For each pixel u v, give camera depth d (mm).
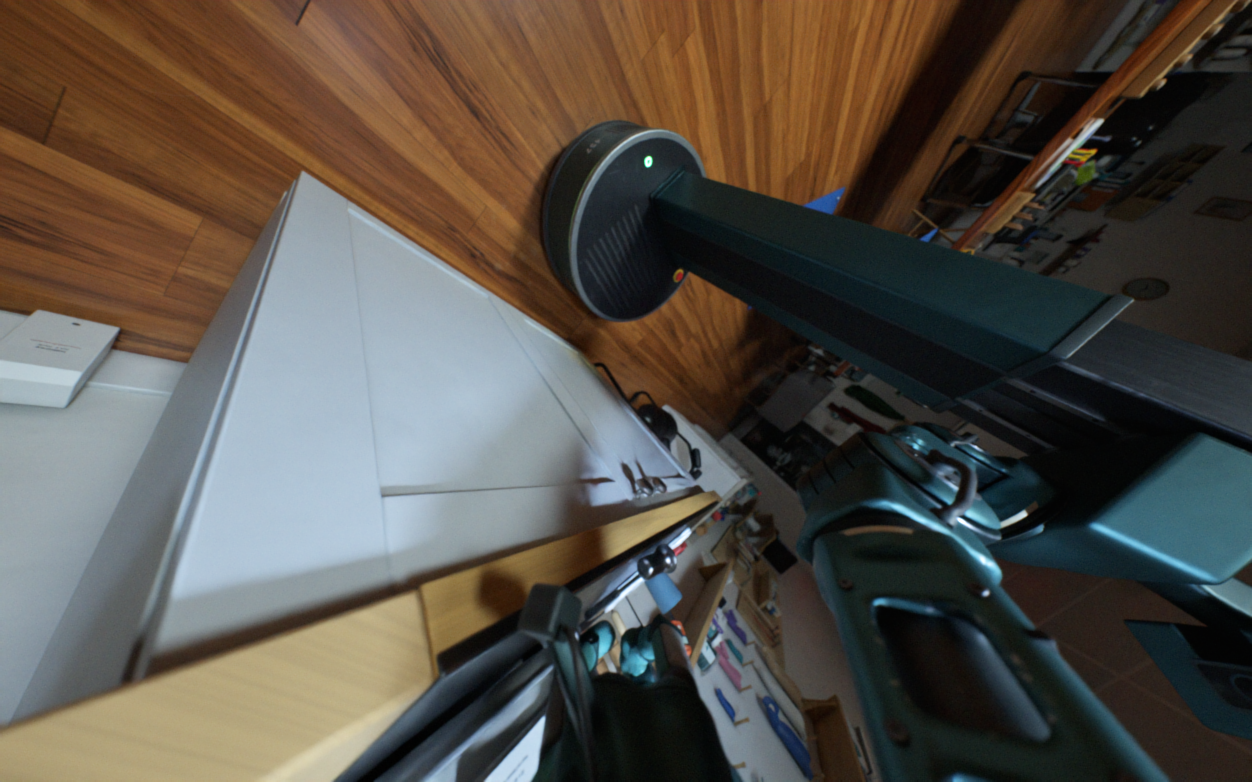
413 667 99
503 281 872
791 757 956
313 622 91
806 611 2483
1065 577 2250
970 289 375
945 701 83
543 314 1040
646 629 194
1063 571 2299
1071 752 64
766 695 1122
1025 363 346
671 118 845
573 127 717
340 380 188
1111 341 315
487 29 537
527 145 687
